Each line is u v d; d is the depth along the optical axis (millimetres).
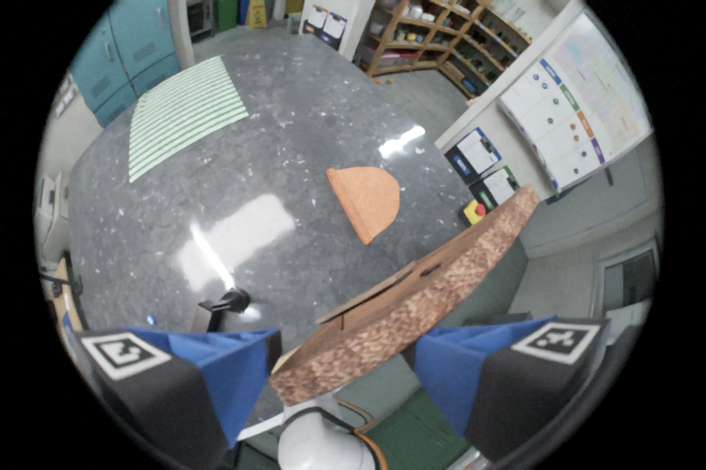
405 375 1194
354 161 597
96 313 185
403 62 2225
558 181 633
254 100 578
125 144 384
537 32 1104
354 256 507
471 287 67
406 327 61
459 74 2593
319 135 595
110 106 373
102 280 243
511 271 1822
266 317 403
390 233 554
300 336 409
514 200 85
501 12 1334
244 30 2011
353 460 91
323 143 589
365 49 2040
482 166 1012
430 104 2296
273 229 474
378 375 1155
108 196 321
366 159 611
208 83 549
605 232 828
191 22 1308
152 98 459
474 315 1512
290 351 387
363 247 521
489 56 1926
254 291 415
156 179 407
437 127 2152
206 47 1716
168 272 356
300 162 549
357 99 696
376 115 691
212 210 442
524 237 1952
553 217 1481
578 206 1132
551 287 1294
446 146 1164
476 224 136
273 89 613
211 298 377
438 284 68
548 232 1603
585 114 339
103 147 334
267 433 754
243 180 489
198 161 465
